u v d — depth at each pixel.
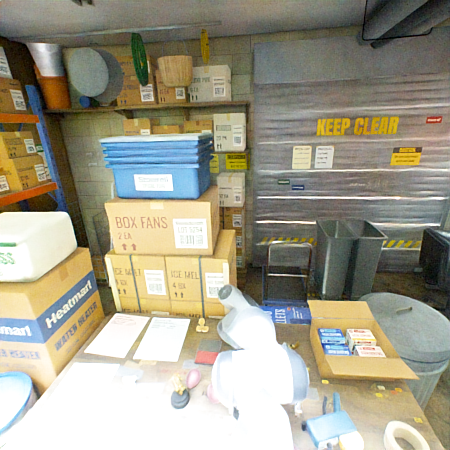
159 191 1.321
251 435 0.477
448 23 2.518
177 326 1.408
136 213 1.341
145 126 2.923
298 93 2.870
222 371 0.558
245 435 0.485
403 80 2.705
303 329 1.362
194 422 0.949
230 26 2.511
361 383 1.072
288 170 3.173
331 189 3.174
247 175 3.296
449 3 1.565
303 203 3.277
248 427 0.484
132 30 2.128
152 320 1.457
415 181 3.013
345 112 2.868
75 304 1.278
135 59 2.053
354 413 0.964
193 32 2.638
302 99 2.886
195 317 1.473
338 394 1.001
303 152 3.068
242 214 3.053
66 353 1.224
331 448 0.845
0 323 1.081
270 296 2.757
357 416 0.955
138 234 1.384
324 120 2.923
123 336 1.350
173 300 1.500
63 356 1.206
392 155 2.952
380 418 0.947
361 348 1.129
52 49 2.241
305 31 2.678
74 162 3.544
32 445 0.910
